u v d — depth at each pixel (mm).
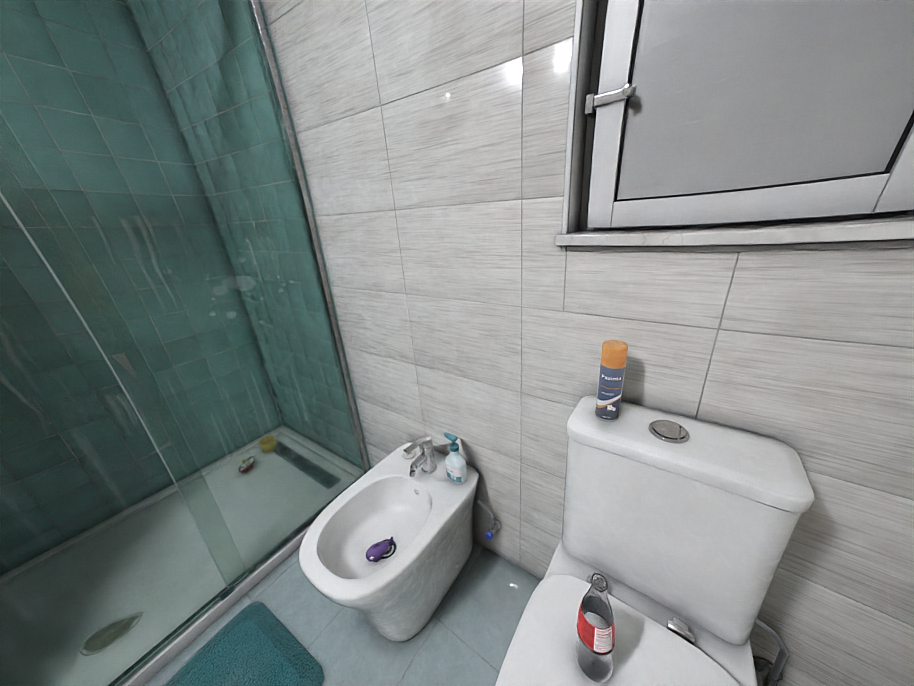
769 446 591
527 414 935
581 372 794
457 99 731
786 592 713
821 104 503
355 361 1346
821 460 597
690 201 603
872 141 491
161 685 1011
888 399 527
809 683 760
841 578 650
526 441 973
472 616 1079
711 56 543
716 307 598
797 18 492
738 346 600
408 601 940
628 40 578
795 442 607
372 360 1275
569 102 613
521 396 926
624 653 611
